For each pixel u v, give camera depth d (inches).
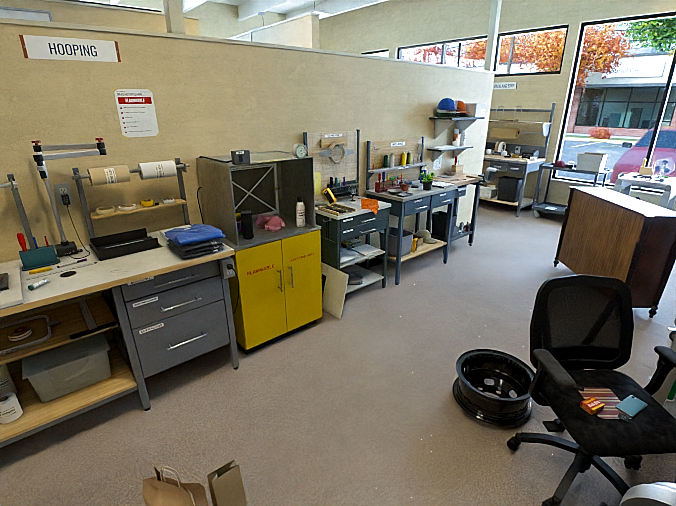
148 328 80.37
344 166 134.86
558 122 230.43
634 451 54.26
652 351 105.65
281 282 101.47
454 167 179.10
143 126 90.08
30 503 64.48
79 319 82.07
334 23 353.11
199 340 89.63
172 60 90.10
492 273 156.93
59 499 65.37
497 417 80.04
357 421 83.07
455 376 96.88
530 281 149.56
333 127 128.53
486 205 265.60
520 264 165.81
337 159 131.76
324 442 77.79
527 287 144.58
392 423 82.48
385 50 319.73
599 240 133.55
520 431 79.96
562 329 70.26
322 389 92.65
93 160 85.23
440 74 157.99
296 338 113.23
